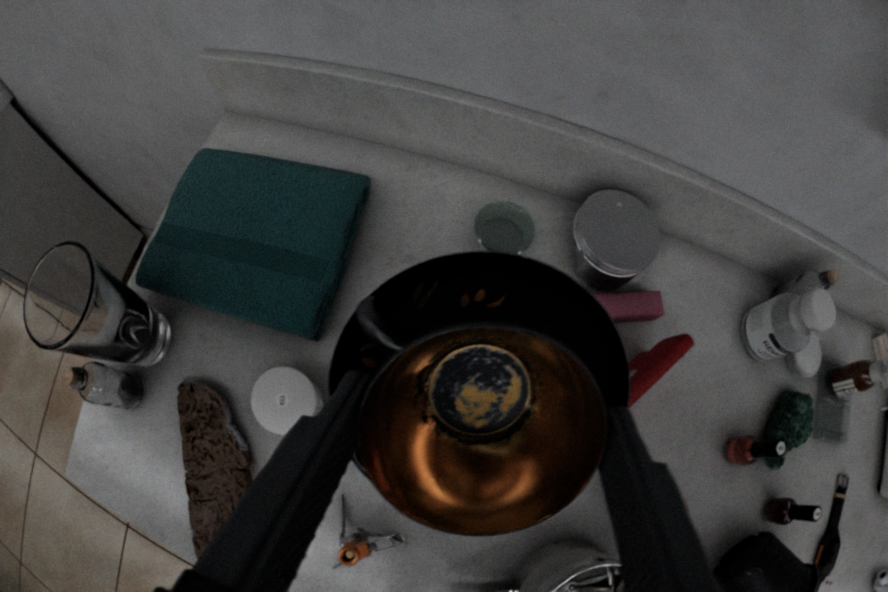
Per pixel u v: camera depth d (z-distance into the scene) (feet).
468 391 0.679
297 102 1.422
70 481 3.401
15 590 2.634
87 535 3.216
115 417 1.146
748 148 1.047
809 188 1.057
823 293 1.072
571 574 0.847
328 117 1.466
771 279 1.485
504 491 0.630
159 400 1.185
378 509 1.142
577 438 0.600
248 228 1.264
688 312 1.409
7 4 1.002
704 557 0.302
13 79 1.661
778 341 1.198
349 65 1.269
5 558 2.777
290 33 1.176
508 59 1.090
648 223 1.308
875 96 0.657
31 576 2.804
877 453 1.244
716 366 1.348
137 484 1.082
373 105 1.346
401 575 1.077
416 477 0.626
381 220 1.444
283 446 0.413
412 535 1.122
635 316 1.307
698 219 1.354
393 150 1.542
